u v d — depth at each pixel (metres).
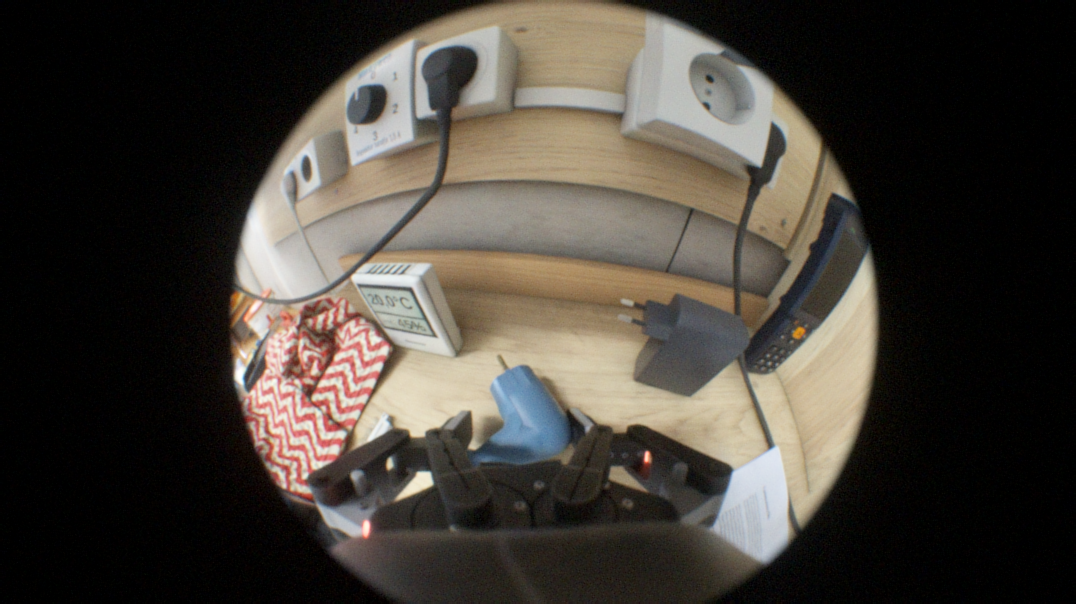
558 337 0.198
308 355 0.106
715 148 0.063
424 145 0.127
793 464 0.083
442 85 0.057
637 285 0.210
